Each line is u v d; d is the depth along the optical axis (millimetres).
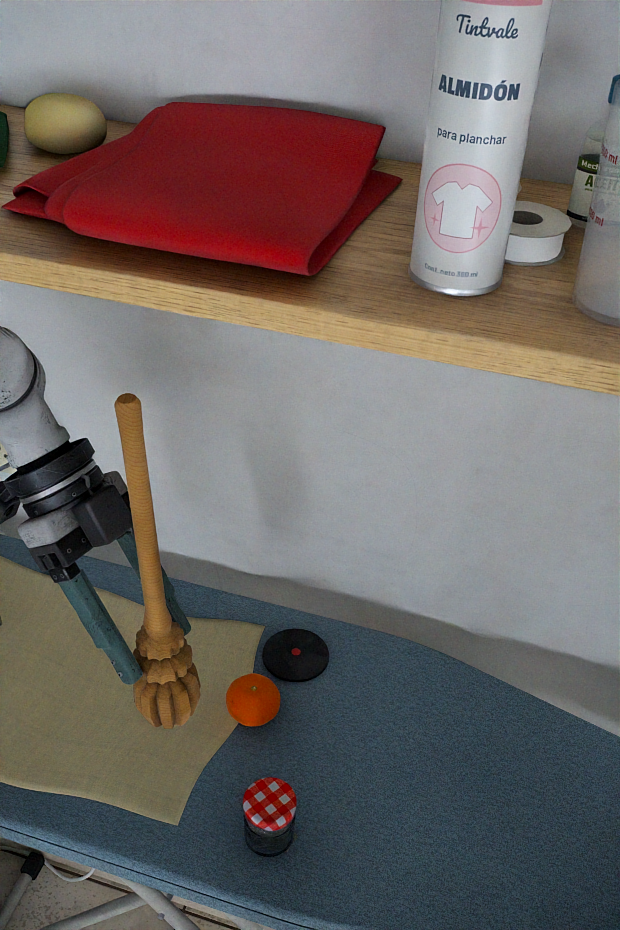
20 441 647
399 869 767
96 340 921
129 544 712
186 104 707
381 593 1009
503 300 527
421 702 907
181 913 1107
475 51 450
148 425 968
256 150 643
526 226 566
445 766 849
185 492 1010
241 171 611
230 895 745
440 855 779
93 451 677
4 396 632
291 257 515
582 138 670
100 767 834
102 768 833
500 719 895
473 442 856
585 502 857
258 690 866
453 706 905
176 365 909
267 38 697
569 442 824
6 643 947
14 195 611
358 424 884
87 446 670
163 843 778
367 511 945
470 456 866
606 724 1023
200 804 808
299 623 986
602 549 883
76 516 660
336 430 896
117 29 728
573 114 663
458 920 735
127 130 749
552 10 628
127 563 1111
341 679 927
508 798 825
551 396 802
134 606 996
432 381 830
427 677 933
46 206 557
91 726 869
